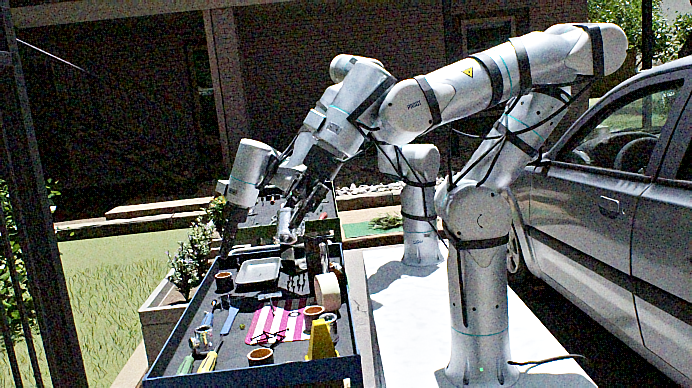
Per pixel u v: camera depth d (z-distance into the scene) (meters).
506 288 1.091
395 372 1.201
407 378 1.171
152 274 4.133
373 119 1.096
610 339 2.760
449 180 1.104
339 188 6.335
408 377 1.175
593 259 2.317
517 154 1.088
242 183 1.585
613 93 2.326
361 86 1.070
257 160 1.579
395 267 1.890
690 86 1.830
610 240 2.164
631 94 2.230
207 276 1.764
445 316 1.460
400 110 0.953
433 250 1.882
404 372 1.197
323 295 1.431
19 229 1.873
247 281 1.772
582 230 2.403
